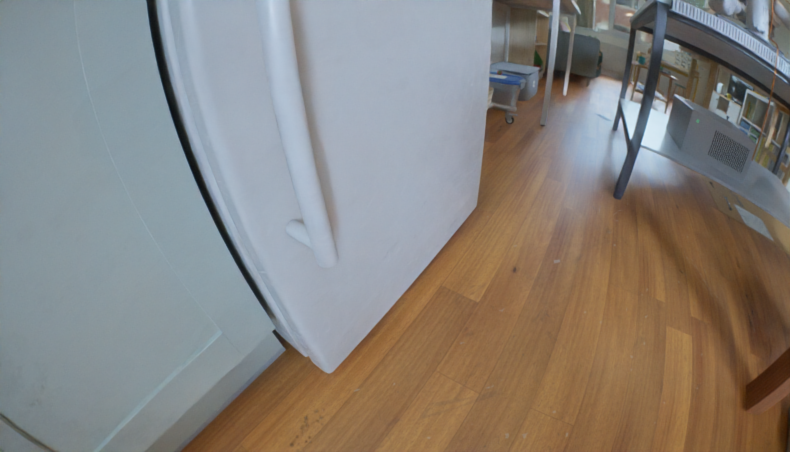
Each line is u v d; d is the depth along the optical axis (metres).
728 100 1.965
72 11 0.067
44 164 0.101
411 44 0.335
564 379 0.461
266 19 0.134
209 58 0.155
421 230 0.559
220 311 0.316
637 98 2.627
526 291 0.636
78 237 0.148
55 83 0.086
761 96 1.162
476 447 0.386
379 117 0.343
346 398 0.466
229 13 0.149
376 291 0.492
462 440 0.399
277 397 0.459
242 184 0.223
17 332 0.077
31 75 0.058
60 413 0.110
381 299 0.519
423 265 0.631
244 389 0.464
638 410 0.373
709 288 0.552
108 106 0.140
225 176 0.213
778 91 0.457
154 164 0.199
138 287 0.218
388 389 0.480
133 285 0.212
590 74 2.551
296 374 0.500
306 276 0.333
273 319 0.456
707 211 0.845
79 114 0.120
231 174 0.213
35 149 0.088
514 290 0.641
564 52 2.577
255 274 0.342
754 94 1.300
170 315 0.260
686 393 0.360
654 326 0.509
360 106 0.308
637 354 0.467
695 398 0.342
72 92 0.106
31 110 0.072
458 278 0.680
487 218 0.851
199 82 0.160
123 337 0.205
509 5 1.951
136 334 0.221
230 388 0.434
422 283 0.673
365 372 0.507
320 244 0.252
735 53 0.475
